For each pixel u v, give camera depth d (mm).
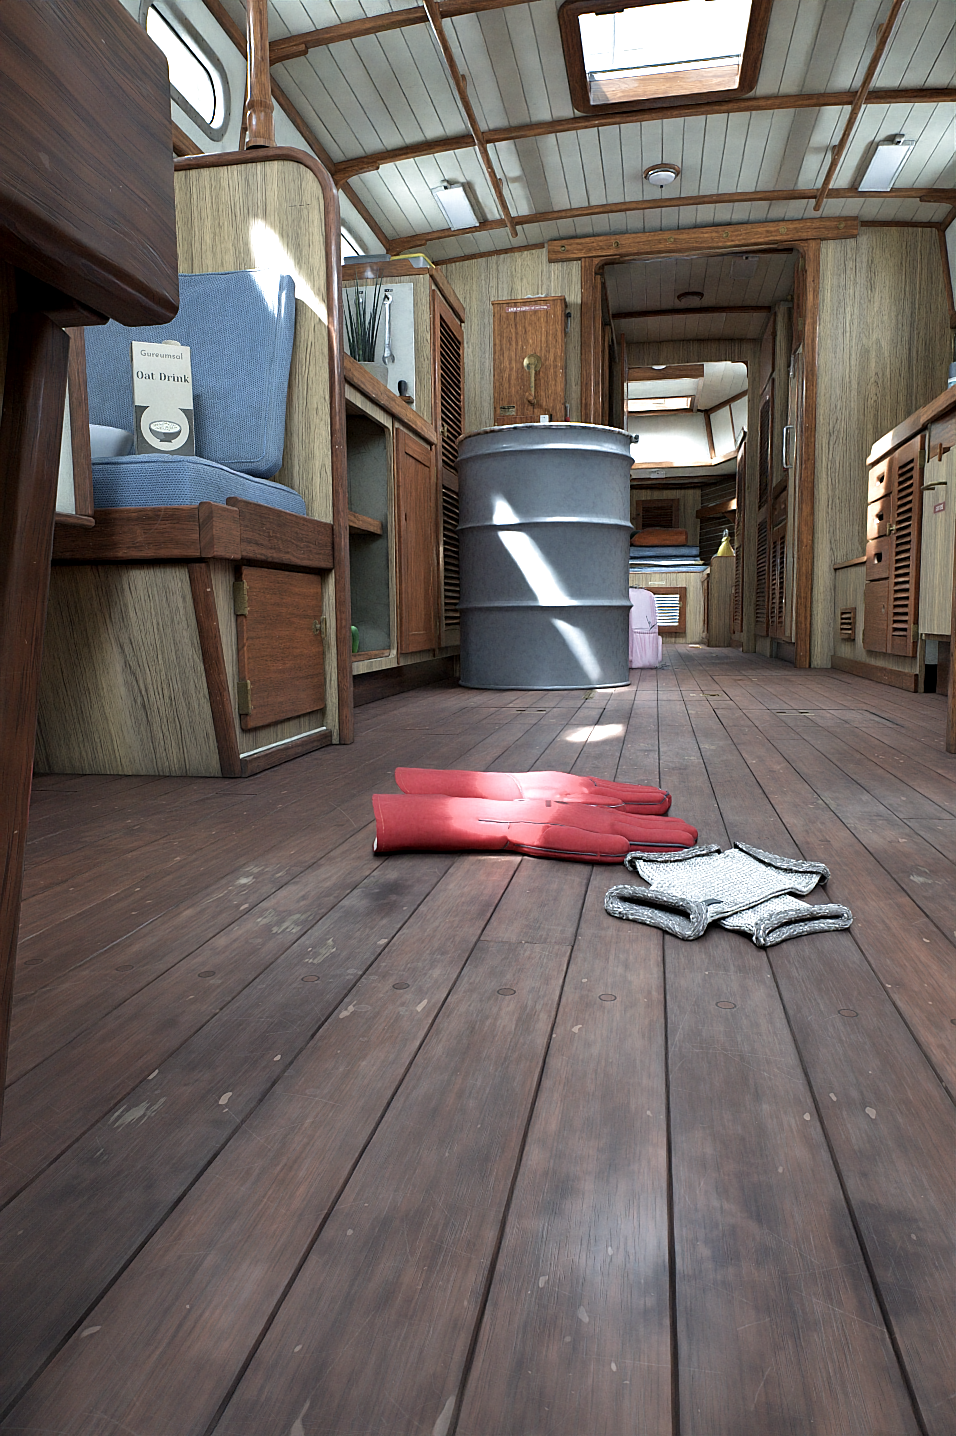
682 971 643
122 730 1460
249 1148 434
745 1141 435
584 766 1521
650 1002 592
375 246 3893
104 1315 330
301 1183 406
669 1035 545
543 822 950
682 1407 289
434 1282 345
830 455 4074
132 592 1373
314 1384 300
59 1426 285
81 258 231
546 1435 280
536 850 939
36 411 249
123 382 1682
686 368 6268
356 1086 490
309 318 1746
